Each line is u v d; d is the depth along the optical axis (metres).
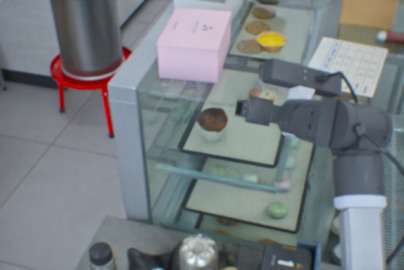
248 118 0.706
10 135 3.052
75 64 2.812
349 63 1.121
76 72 2.913
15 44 3.304
